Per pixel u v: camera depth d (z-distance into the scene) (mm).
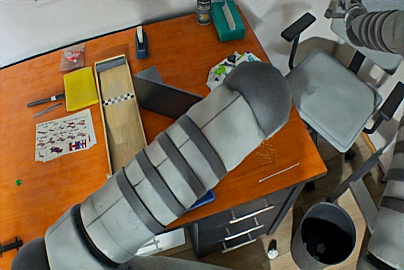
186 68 1302
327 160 1928
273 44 1878
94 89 1241
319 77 1649
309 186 1791
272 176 1067
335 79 1638
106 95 1224
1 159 1088
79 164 1085
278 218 1471
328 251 1644
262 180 1060
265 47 1877
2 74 1300
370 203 1552
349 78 1651
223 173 430
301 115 1561
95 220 390
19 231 956
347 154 1898
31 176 1057
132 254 415
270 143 1131
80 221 402
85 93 1229
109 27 1418
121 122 1162
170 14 1480
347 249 1426
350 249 1388
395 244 357
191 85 1258
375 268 369
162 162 407
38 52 1371
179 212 418
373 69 1777
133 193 396
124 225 394
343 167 1903
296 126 1166
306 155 1106
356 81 1644
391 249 358
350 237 1441
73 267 383
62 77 1283
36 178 1054
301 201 1798
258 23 1708
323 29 1913
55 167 1077
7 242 935
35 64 1324
